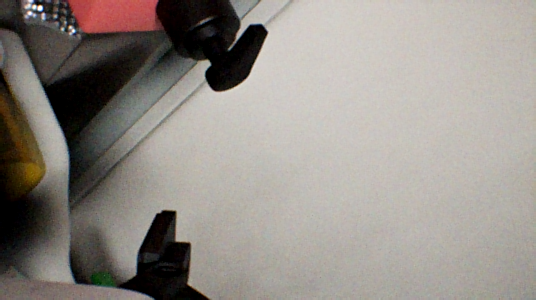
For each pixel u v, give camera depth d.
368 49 0.441
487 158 0.401
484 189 0.403
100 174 0.603
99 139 0.604
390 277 0.446
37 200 0.466
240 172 0.514
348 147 0.456
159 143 0.563
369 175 0.449
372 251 0.452
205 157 0.534
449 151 0.414
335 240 0.469
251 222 0.512
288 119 0.483
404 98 0.429
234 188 0.519
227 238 0.528
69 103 0.591
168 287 0.203
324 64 0.462
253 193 0.509
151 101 0.560
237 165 0.515
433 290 0.429
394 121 0.434
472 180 0.407
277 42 0.483
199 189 0.541
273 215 0.499
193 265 0.553
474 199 0.408
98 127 0.603
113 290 0.185
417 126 0.425
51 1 0.463
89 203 0.625
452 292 0.421
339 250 0.468
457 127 0.410
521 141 0.388
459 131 0.409
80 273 0.642
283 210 0.493
